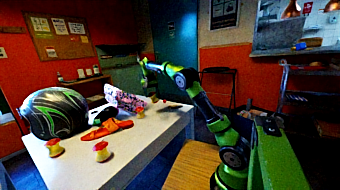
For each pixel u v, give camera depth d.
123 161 0.533
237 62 2.051
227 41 2.046
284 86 1.417
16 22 1.673
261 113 1.228
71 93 0.740
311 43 1.770
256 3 1.738
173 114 0.865
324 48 1.533
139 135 0.684
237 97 2.203
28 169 1.545
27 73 1.797
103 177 0.475
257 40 2.972
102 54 2.510
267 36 2.861
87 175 0.490
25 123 1.837
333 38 4.009
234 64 2.083
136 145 0.614
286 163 0.135
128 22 2.904
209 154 0.747
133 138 0.665
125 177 0.532
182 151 0.784
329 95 1.551
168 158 1.485
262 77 1.927
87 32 2.286
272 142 0.163
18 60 1.721
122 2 2.746
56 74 2.033
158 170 1.354
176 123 0.792
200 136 1.791
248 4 1.786
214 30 2.088
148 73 0.748
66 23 2.052
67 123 0.698
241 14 1.857
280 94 1.695
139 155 0.571
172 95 2.945
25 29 1.727
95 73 2.281
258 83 1.977
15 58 1.700
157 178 1.274
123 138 0.673
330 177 1.160
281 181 0.119
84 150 0.619
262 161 0.151
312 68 1.399
